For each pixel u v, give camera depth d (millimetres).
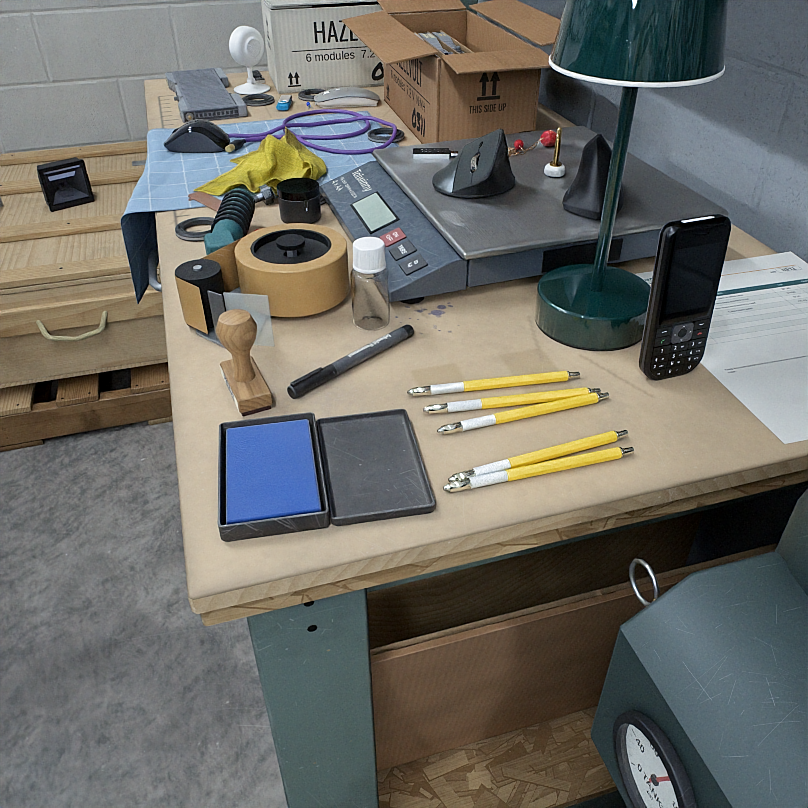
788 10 790
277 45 1292
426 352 665
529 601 963
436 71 991
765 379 628
